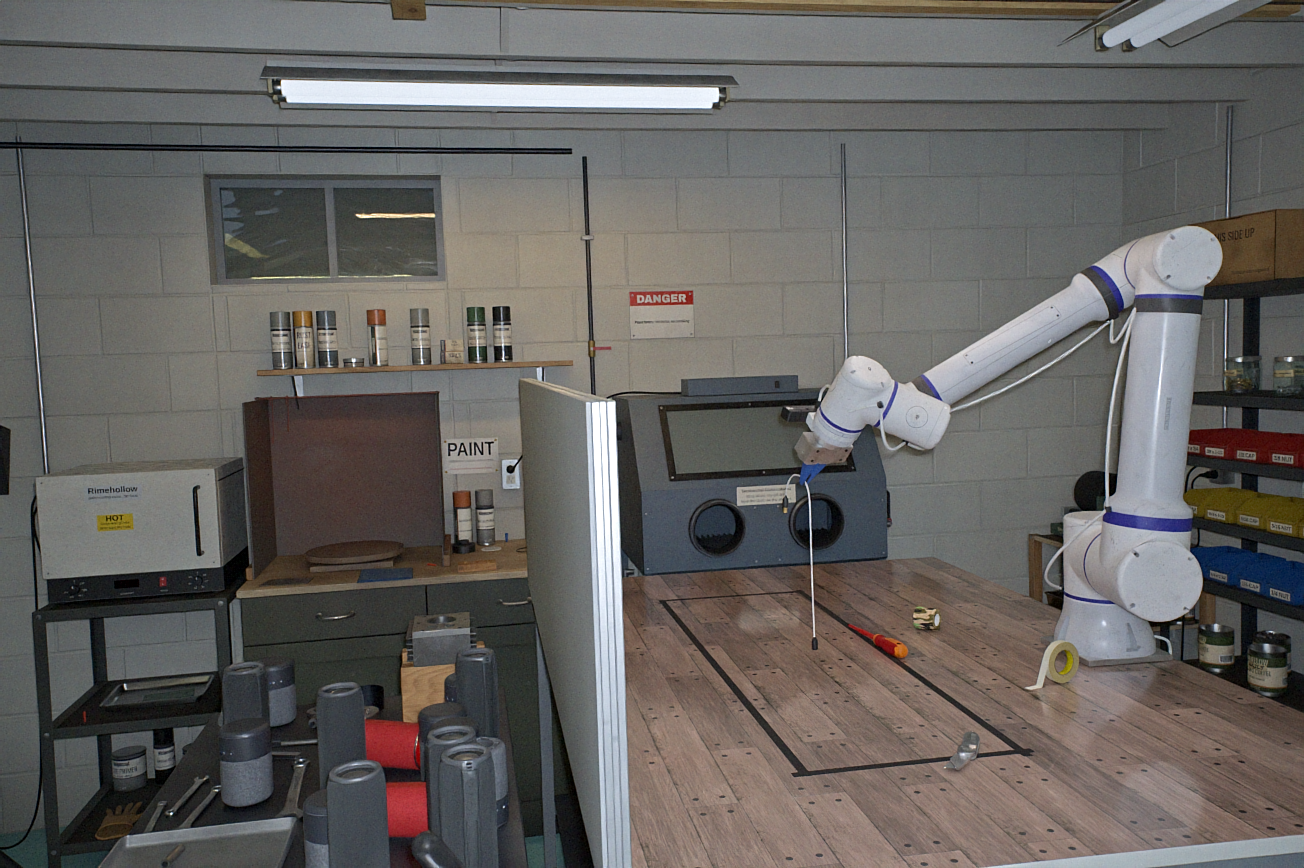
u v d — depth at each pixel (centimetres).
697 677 217.7
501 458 384.0
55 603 324.2
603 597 124.7
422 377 376.9
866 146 401.2
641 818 152.4
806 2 237.5
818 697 202.8
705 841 144.6
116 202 355.1
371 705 213.3
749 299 397.0
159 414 362.2
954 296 411.9
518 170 378.2
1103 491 389.0
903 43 288.7
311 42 261.1
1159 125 393.1
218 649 323.3
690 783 164.1
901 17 288.1
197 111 332.7
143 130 355.1
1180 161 387.8
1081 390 424.5
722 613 270.7
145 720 321.2
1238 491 349.4
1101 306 212.5
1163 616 199.3
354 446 371.1
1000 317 416.0
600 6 235.0
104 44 253.8
